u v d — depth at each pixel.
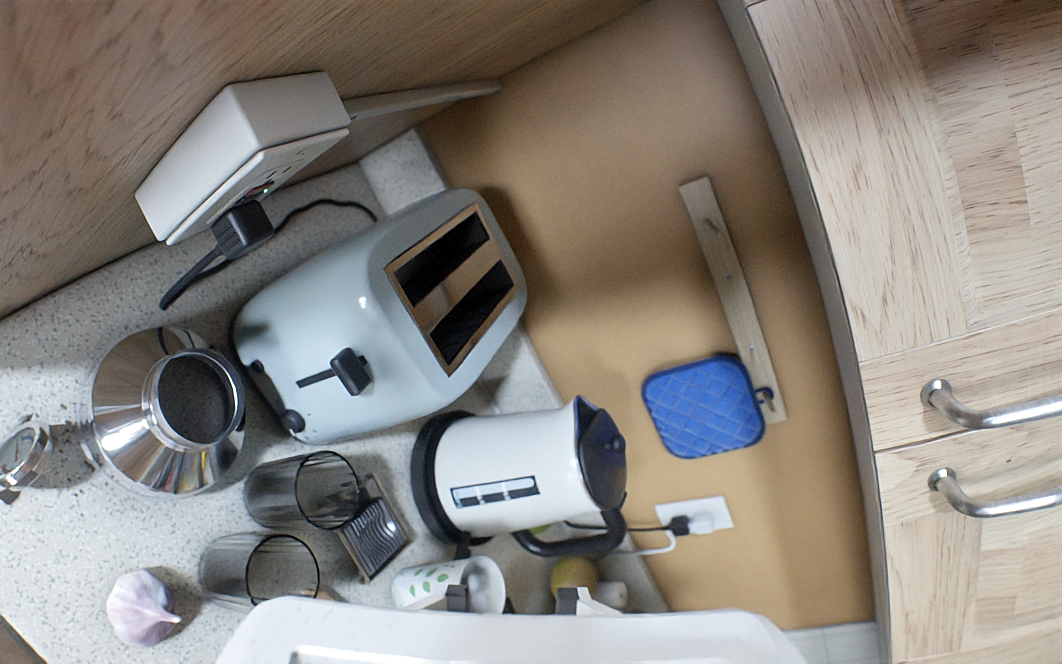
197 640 0.352
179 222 0.262
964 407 0.245
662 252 0.633
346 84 0.319
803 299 0.600
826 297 0.470
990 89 0.193
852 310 0.271
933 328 0.258
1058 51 0.168
